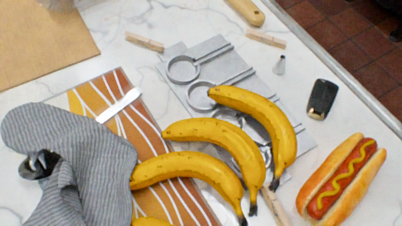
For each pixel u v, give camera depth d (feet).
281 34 2.176
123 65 2.029
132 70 2.014
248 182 1.612
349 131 1.864
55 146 1.633
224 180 1.612
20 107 1.855
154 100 1.922
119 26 2.171
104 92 1.931
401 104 5.461
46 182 1.679
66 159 1.601
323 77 2.028
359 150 1.651
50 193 1.631
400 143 1.838
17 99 1.901
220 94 1.784
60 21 2.159
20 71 1.973
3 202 1.634
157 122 1.858
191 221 1.610
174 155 1.651
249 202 1.666
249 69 2.002
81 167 1.644
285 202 1.671
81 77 1.981
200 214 1.627
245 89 1.820
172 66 2.019
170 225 1.411
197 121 1.712
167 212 1.627
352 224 1.630
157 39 2.129
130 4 2.263
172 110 1.895
